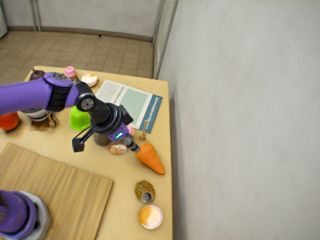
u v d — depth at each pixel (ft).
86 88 0.954
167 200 1.803
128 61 7.181
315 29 0.527
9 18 6.968
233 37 1.220
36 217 1.275
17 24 7.304
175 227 1.939
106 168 1.896
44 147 1.880
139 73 6.824
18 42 6.925
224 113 1.277
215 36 1.550
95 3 6.926
